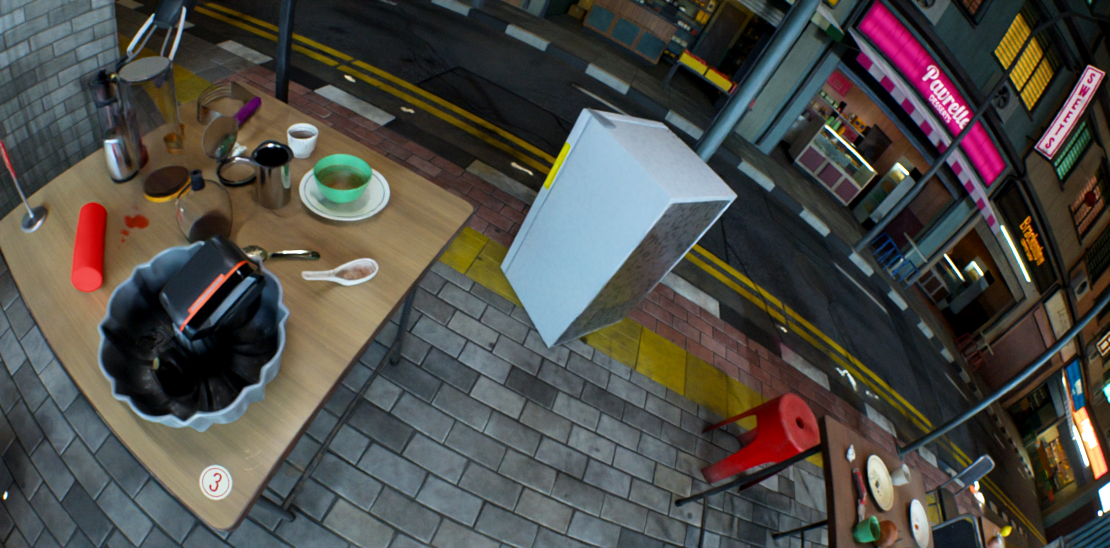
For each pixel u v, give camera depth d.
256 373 0.445
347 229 0.669
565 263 1.437
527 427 1.355
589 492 1.262
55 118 0.880
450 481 1.127
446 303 1.579
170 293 0.296
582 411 1.482
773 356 2.246
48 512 0.443
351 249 0.645
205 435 0.366
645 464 1.418
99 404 0.306
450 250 1.776
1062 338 1.003
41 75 0.705
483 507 1.107
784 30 1.112
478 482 1.157
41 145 0.857
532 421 1.377
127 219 0.473
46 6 0.557
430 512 1.036
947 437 2.839
